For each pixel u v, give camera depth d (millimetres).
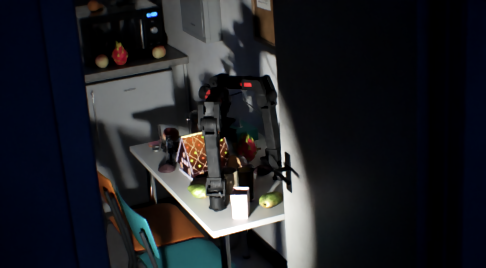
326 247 3029
